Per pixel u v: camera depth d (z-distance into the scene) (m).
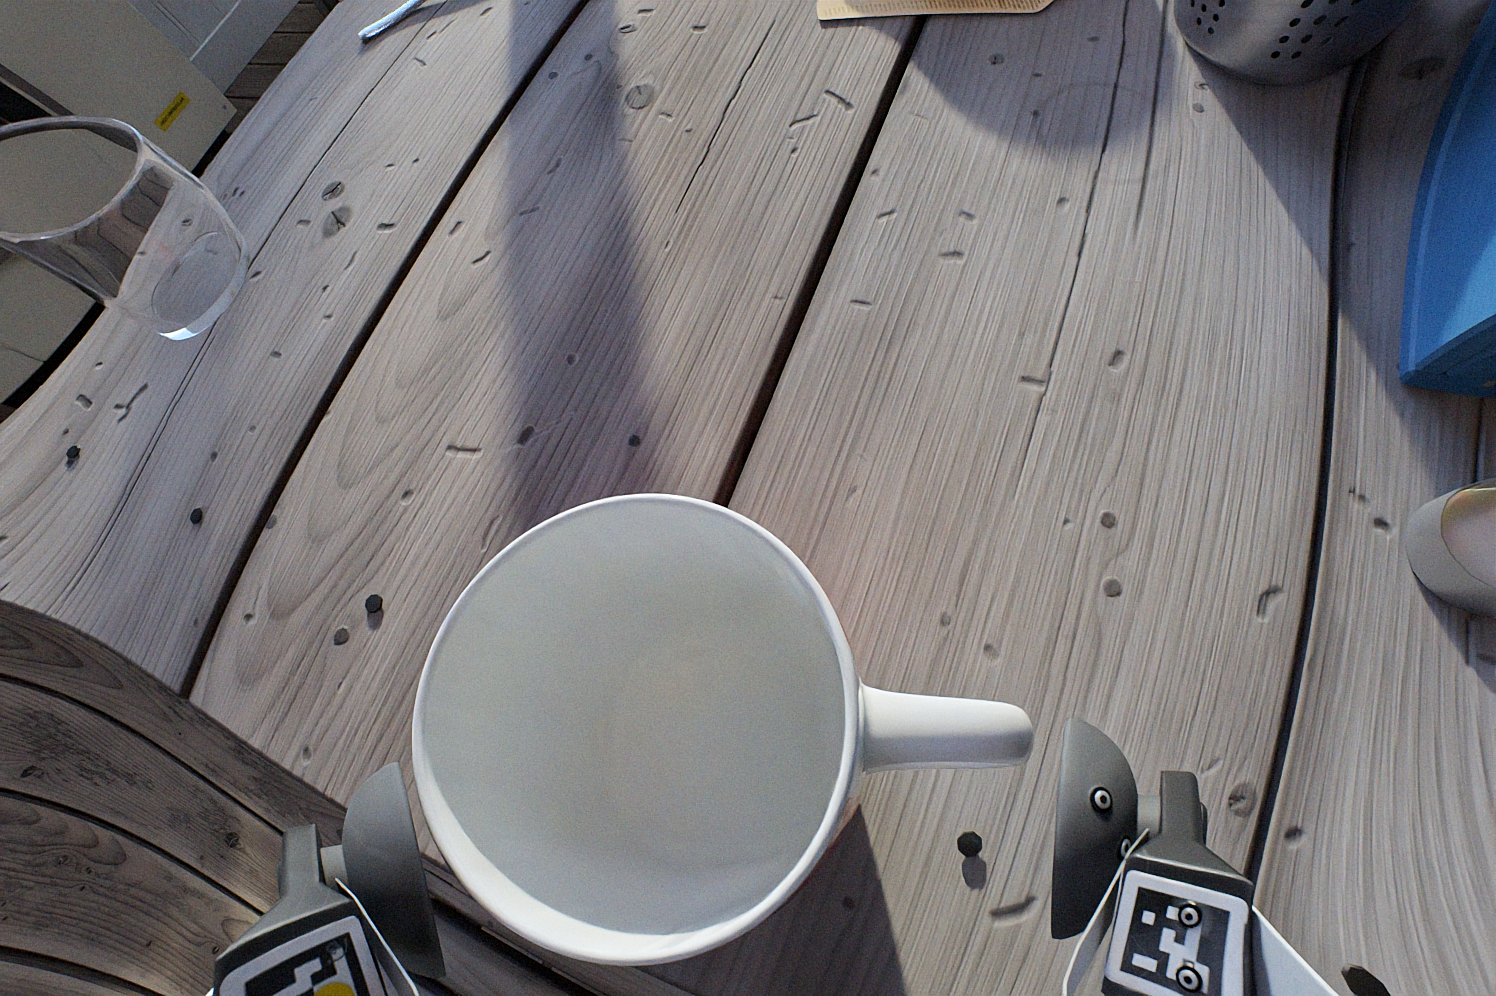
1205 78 0.287
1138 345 0.248
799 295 0.277
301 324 0.314
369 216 0.331
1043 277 0.264
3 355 1.273
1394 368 0.228
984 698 0.216
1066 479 0.236
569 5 0.366
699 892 0.189
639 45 0.343
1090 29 0.306
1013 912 0.194
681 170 0.309
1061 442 0.240
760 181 0.300
